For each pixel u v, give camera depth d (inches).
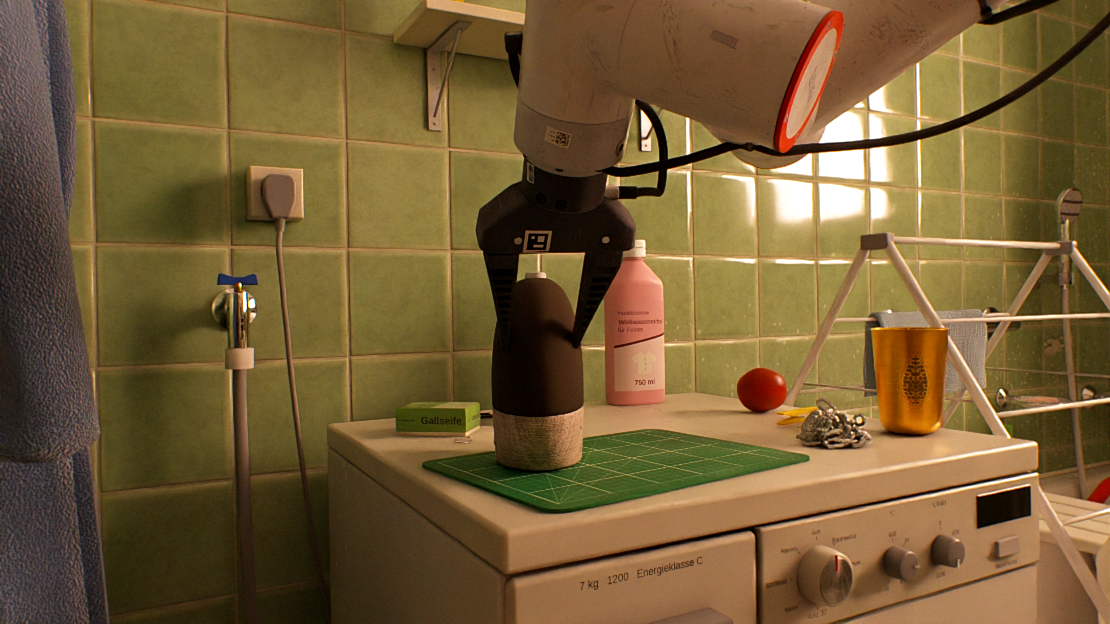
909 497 27.13
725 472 25.37
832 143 19.97
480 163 46.04
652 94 17.57
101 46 36.77
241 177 39.72
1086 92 77.20
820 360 59.44
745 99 16.13
